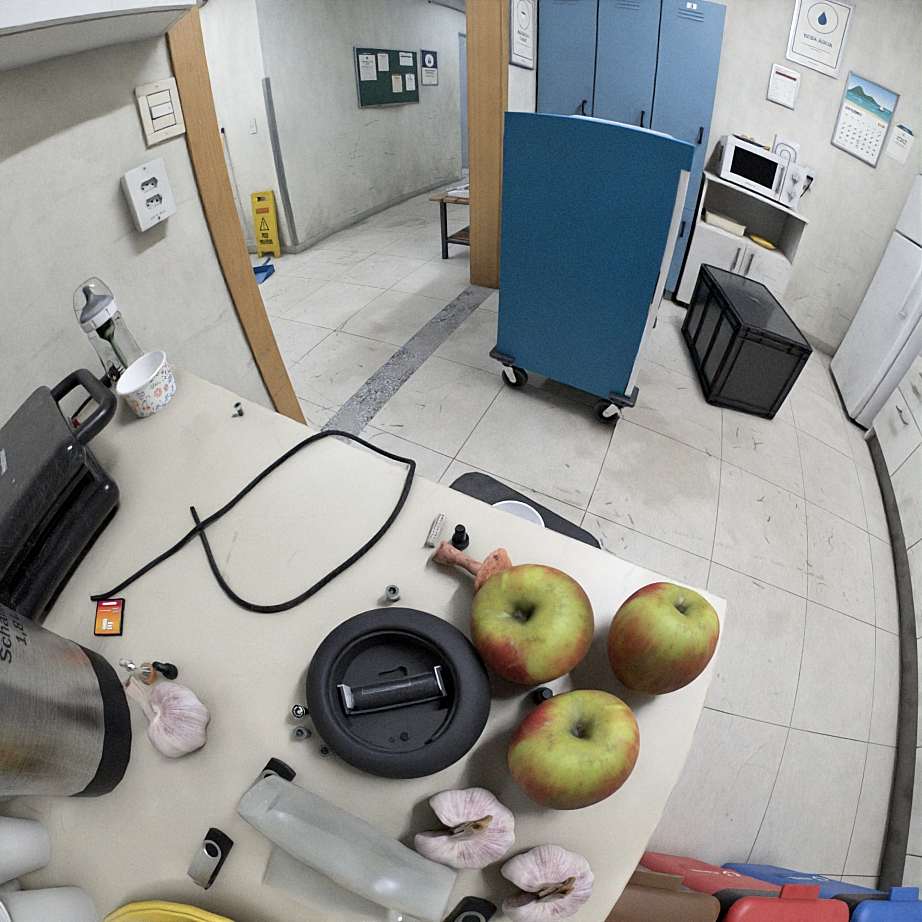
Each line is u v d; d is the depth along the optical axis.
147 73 0.252
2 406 0.299
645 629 0.189
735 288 1.346
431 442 1.354
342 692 0.198
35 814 0.095
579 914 0.116
